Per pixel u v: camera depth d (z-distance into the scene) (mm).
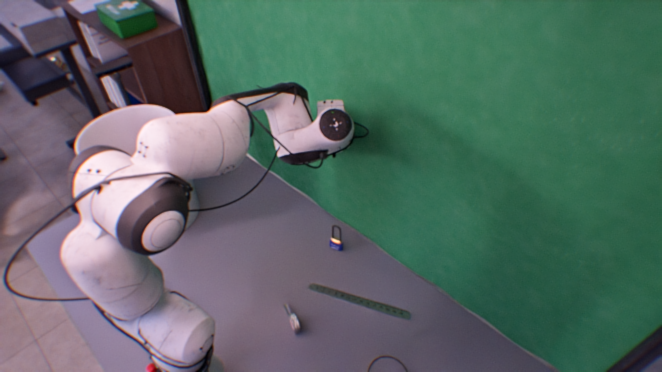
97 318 1203
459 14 745
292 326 1153
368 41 934
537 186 819
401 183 1109
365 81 1009
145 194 570
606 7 582
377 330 1157
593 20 601
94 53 2470
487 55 751
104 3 2017
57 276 1310
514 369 1071
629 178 683
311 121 898
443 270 1193
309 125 859
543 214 844
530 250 918
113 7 1976
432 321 1172
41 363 1893
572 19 619
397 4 827
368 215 1315
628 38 584
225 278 1291
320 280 1278
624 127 647
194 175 664
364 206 1304
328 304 1218
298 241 1388
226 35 1343
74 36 2558
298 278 1285
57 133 3164
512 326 1093
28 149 3032
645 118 620
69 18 2318
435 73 848
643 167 659
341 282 1271
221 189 1574
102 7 1981
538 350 1077
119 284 639
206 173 679
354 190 1297
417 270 1277
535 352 1089
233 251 1365
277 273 1300
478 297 1135
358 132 1132
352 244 1373
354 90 1054
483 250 1020
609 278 816
